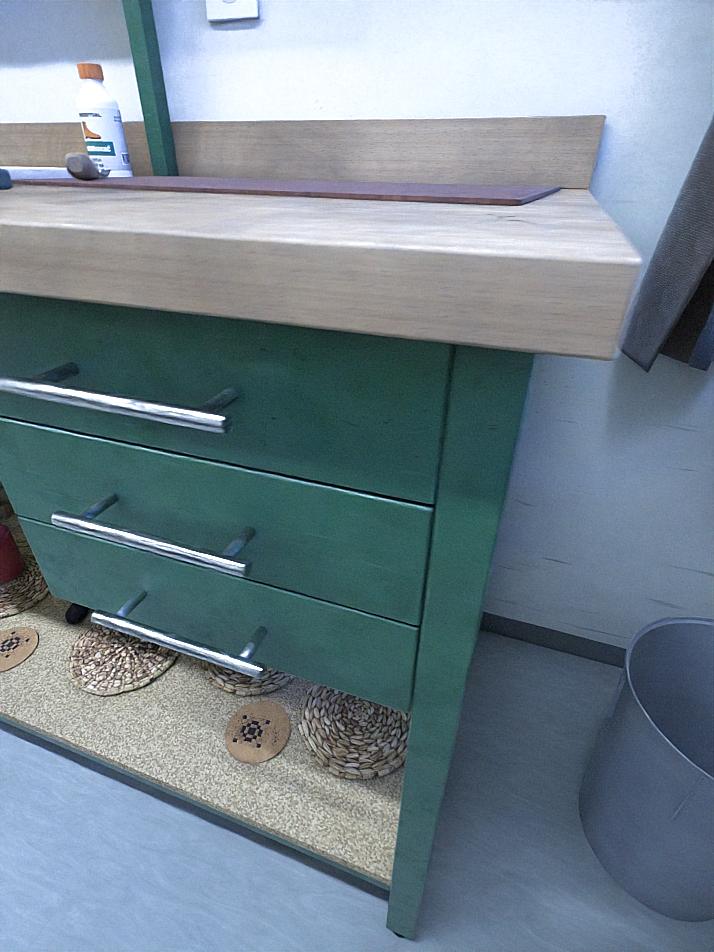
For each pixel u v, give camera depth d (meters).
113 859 0.784
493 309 0.208
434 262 0.206
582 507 0.929
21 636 0.920
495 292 0.204
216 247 0.236
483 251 0.199
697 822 0.595
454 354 0.261
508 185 0.641
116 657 0.877
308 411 0.302
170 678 0.851
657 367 0.767
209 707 0.807
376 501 0.319
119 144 0.791
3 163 0.948
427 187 0.568
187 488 0.374
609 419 0.831
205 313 0.257
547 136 0.652
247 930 0.713
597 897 0.749
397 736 0.762
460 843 0.806
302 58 0.721
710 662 0.769
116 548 0.447
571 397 0.834
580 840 0.812
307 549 0.363
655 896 0.714
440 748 0.434
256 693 0.823
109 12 0.777
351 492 0.324
